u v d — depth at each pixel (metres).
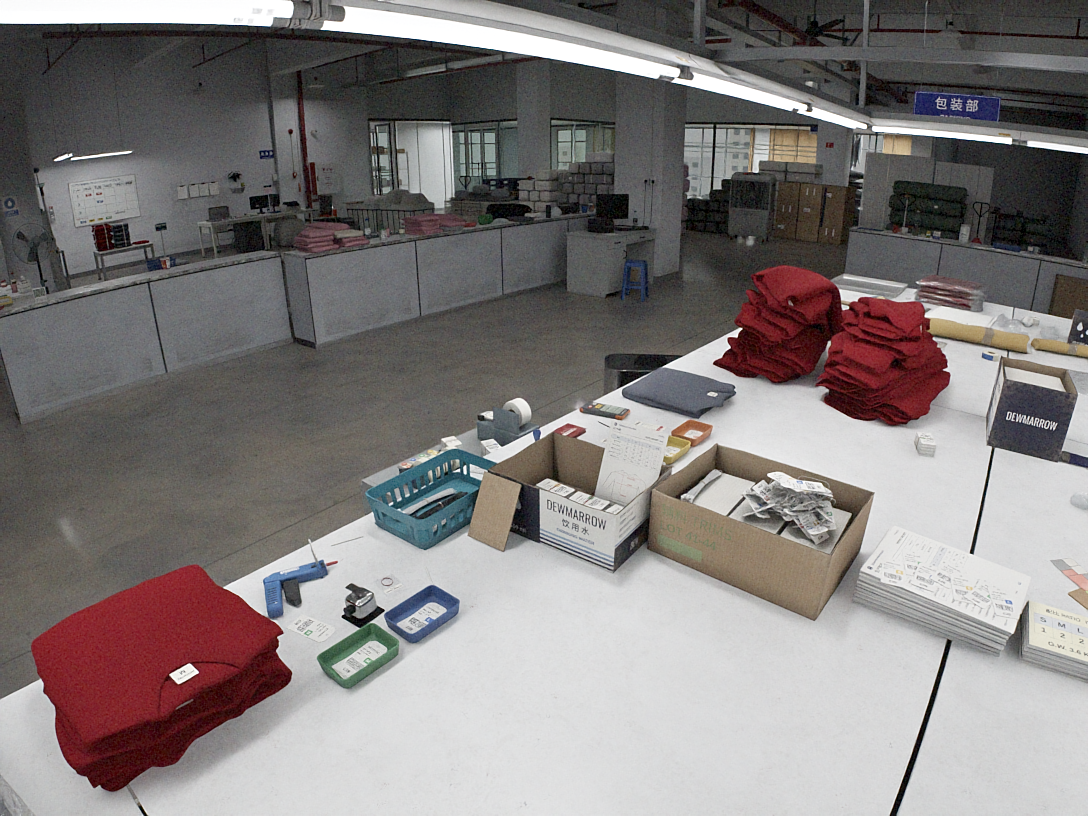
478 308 7.255
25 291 5.584
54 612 2.364
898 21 10.122
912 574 1.108
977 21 9.247
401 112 16.111
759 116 15.557
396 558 1.320
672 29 7.316
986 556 1.267
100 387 4.745
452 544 1.369
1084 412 2.027
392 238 6.385
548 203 14.730
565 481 1.601
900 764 0.813
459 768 0.848
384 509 1.372
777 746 0.866
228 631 0.927
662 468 1.409
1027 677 0.934
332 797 0.794
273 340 5.943
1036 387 1.642
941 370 2.268
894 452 1.753
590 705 0.956
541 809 0.787
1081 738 0.801
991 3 6.967
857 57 1.573
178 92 11.599
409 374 5.147
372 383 4.961
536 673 1.021
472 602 1.190
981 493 1.520
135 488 3.389
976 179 13.102
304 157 14.217
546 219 7.930
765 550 1.145
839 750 0.849
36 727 0.844
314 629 1.111
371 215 13.513
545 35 1.311
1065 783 0.735
